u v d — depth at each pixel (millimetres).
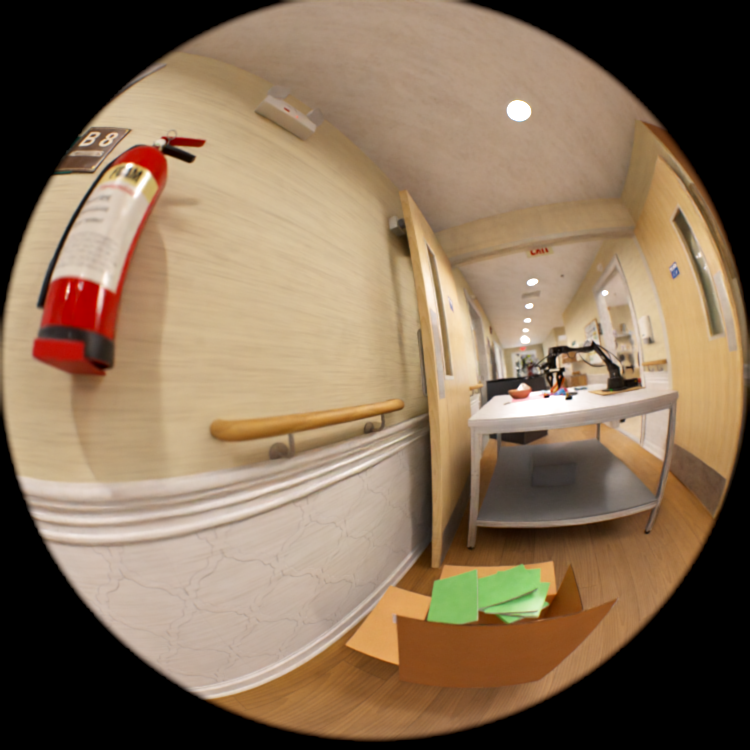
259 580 339
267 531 407
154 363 285
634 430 1615
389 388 927
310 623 383
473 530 948
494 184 1265
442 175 1253
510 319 5231
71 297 79
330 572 515
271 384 502
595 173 745
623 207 831
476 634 182
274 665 198
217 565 279
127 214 132
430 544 1065
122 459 200
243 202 444
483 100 554
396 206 1302
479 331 3715
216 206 381
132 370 246
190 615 155
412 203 1090
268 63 271
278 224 544
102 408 185
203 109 237
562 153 735
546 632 116
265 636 257
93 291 112
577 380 3401
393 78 493
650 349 1083
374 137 930
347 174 868
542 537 824
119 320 223
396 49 289
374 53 320
